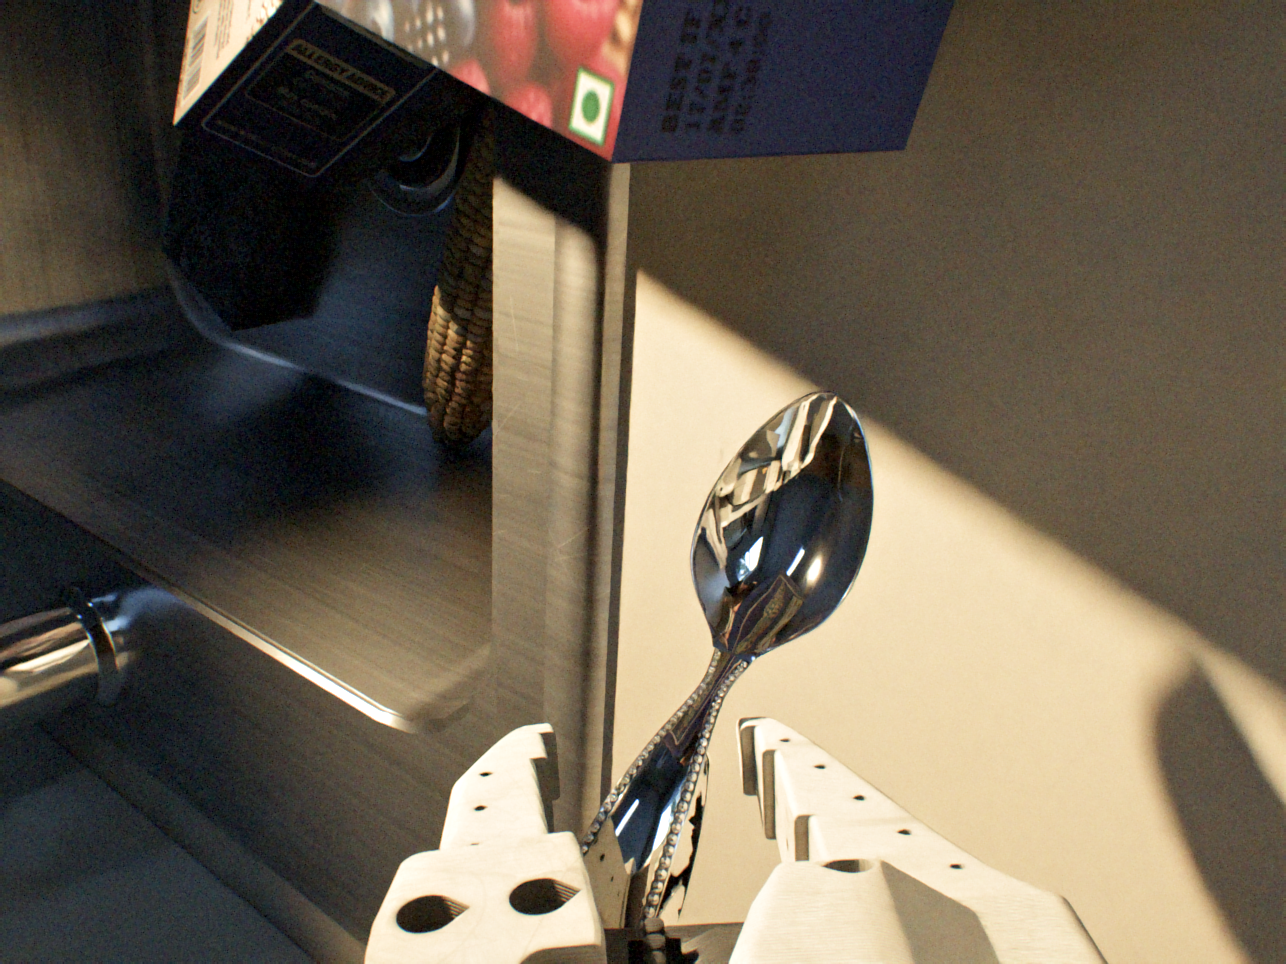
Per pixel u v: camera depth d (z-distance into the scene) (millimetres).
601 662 266
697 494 235
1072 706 193
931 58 160
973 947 98
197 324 666
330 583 404
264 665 371
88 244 630
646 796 158
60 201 612
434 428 504
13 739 524
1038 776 201
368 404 570
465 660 359
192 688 411
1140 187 165
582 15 128
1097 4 162
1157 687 183
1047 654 194
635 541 250
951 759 212
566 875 101
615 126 128
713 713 166
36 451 512
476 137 425
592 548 255
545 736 168
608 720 272
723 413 225
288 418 551
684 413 231
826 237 200
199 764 425
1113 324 172
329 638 371
